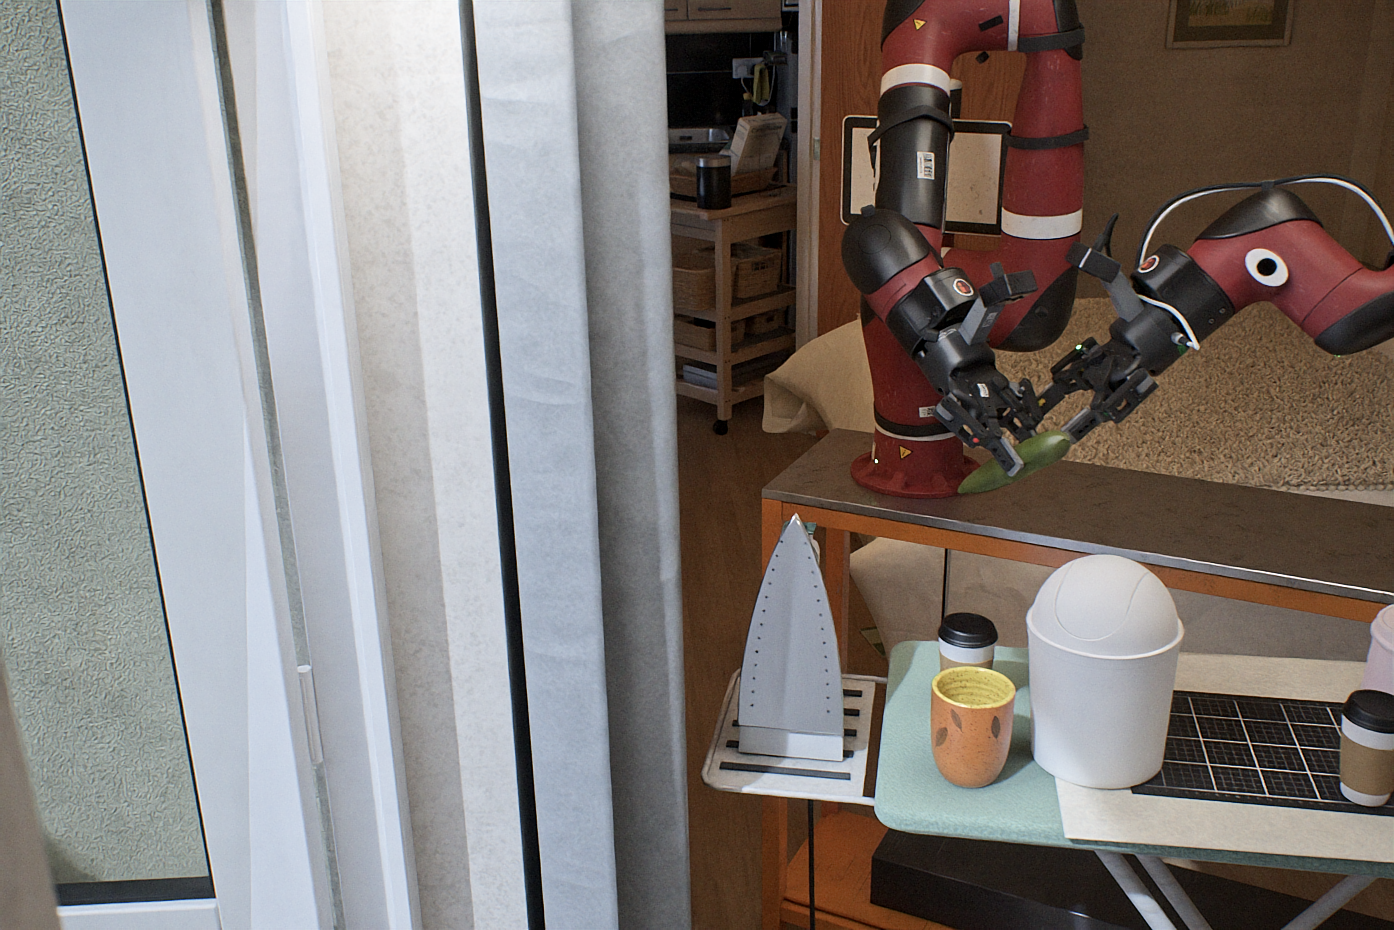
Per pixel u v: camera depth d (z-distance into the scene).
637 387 1.233
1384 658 1.445
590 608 1.250
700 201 4.827
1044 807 1.399
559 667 1.278
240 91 1.102
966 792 1.426
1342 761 1.386
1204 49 4.850
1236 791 1.413
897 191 1.697
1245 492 2.100
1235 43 4.829
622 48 1.129
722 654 3.564
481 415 1.258
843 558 2.461
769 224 5.033
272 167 1.125
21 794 0.270
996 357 3.632
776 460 4.879
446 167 1.177
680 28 5.998
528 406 1.192
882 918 2.370
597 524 1.220
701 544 4.215
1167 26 4.803
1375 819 1.368
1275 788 1.416
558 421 1.191
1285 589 1.836
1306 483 2.745
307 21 1.075
